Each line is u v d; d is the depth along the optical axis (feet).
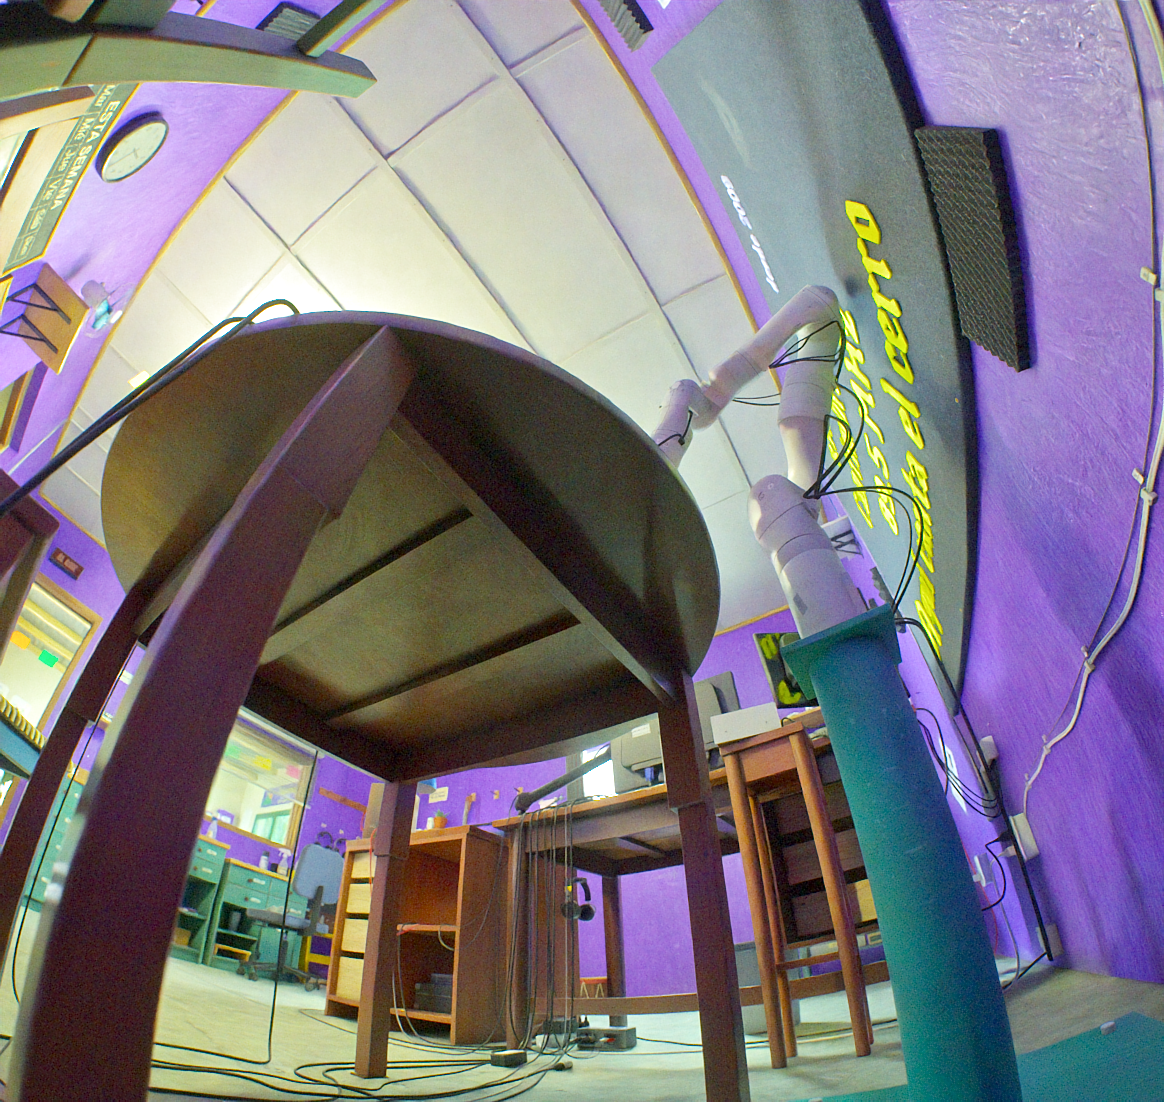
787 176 2.449
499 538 1.780
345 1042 3.076
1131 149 0.494
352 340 1.454
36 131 0.809
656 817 4.506
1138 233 0.620
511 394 1.639
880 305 2.295
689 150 4.537
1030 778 2.680
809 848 4.073
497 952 4.797
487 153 5.308
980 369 1.764
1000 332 1.399
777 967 2.713
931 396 2.274
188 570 1.831
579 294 6.865
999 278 1.236
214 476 1.784
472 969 4.393
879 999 4.059
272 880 9.551
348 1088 1.754
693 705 2.746
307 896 8.481
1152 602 1.099
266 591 0.765
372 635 2.567
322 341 1.443
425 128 4.973
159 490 1.803
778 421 2.693
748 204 3.596
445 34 4.062
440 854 5.937
